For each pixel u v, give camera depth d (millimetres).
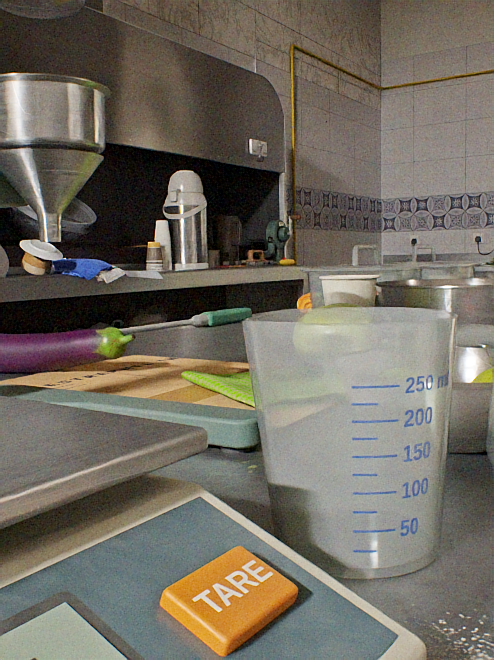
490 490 349
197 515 193
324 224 5333
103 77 2720
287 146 4825
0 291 2153
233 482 371
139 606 154
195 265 3059
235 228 3413
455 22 5754
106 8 3345
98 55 2694
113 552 169
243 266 3358
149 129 2955
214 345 958
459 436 388
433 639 216
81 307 3230
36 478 162
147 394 595
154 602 157
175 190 3008
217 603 156
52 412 233
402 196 6139
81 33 2619
